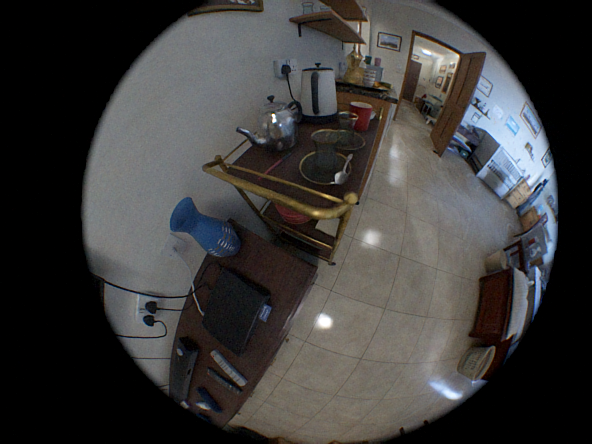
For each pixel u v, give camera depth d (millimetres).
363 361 515
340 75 682
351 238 1005
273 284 369
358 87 464
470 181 1372
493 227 906
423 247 925
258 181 303
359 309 737
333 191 280
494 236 835
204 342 218
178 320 243
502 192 1074
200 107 211
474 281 652
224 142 360
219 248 316
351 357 544
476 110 862
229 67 198
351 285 829
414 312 666
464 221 1012
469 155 1541
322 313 736
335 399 310
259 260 408
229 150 396
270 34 189
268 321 306
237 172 327
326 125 445
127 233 95
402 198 1184
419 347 490
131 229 110
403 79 1387
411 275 821
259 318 290
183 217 243
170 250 251
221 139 343
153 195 176
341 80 601
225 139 358
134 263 109
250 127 434
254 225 720
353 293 799
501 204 1110
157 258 202
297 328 678
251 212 659
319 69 276
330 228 558
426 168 1439
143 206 148
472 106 876
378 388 335
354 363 513
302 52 382
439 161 1559
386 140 1741
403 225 1040
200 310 274
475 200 1165
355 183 291
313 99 329
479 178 1449
